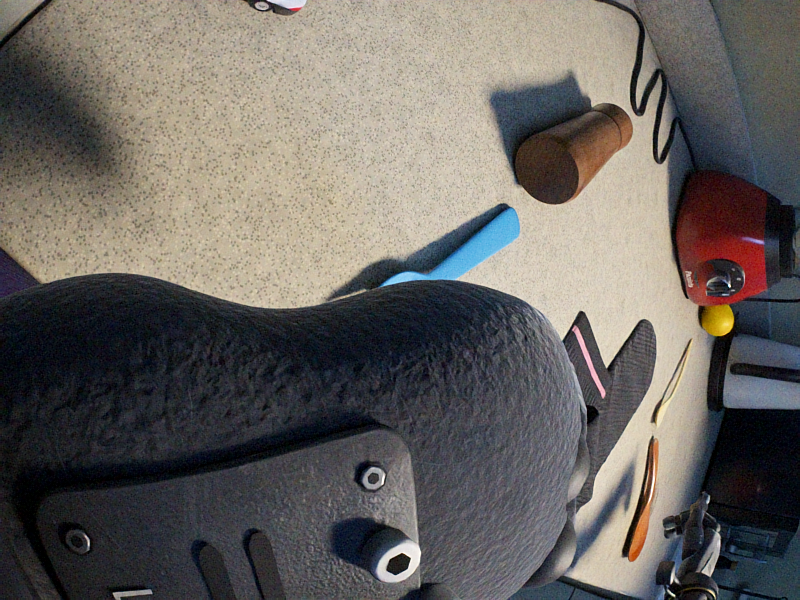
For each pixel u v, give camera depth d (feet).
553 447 0.216
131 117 0.520
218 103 0.609
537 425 0.206
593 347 1.435
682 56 1.759
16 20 0.363
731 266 1.837
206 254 0.626
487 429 0.188
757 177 2.126
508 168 1.090
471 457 0.183
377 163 0.827
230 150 0.634
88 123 0.477
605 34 1.446
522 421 0.199
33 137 0.424
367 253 0.830
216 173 0.624
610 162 1.476
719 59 1.663
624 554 2.017
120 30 0.480
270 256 0.700
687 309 2.232
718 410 2.853
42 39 0.400
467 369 0.186
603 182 1.443
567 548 0.261
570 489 0.245
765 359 2.577
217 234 0.635
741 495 2.919
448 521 0.180
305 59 0.700
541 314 0.235
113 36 0.475
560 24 1.232
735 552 3.633
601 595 3.024
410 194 0.887
